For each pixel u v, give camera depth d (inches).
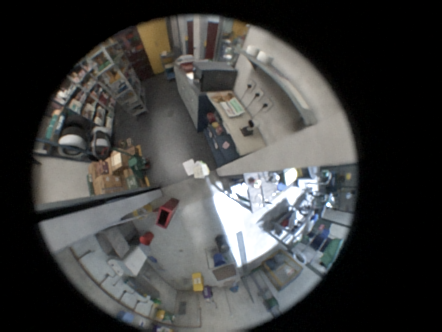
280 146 10.89
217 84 23.76
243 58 10.30
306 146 5.83
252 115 26.41
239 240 62.81
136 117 62.98
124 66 19.77
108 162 49.01
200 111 39.96
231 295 39.25
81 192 31.00
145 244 53.41
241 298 30.36
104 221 14.18
